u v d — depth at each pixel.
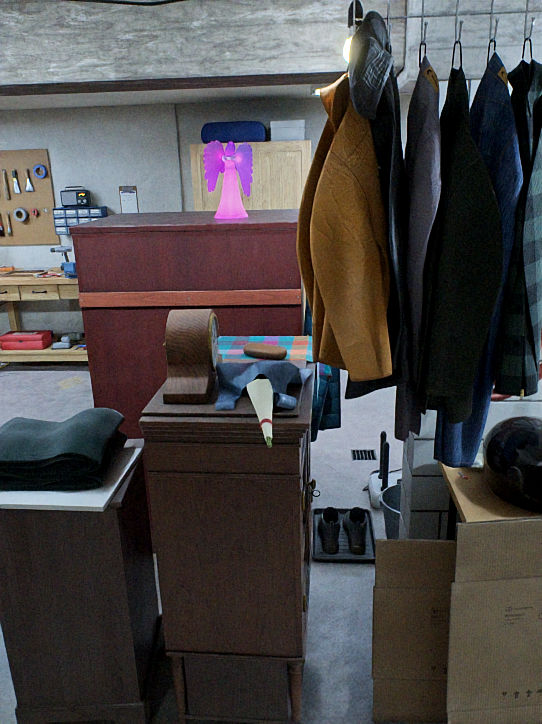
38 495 1.724
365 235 1.548
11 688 2.173
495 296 1.579
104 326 2.560
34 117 5.455
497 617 1.748
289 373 1.671
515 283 1.601
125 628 1.851
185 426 1.571
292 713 1.900
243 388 1.752
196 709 1.933
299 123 4.883
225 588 1.757
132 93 4.523
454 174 1.533
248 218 2.563
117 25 1.905
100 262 2.474
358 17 1.533
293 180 4.926
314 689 2.131
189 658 1.870
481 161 1.511
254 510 1.665
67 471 1.743
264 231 2.393
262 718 1.918
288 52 1.899
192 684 1.902
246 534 1.692
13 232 5.773
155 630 2.232
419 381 1.698
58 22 1.913
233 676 1.876
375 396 4.768
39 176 5.553
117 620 1.840
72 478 1.733
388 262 1.569
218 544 1.711
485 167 1.511
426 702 1.974
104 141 5.482
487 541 1.684
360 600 2.556
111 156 5.519
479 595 1.727
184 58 1.923
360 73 1.375
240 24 1.882
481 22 1.796
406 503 2.455
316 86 4.014
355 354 1.623
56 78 1.966
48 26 1.919
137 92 4.473
